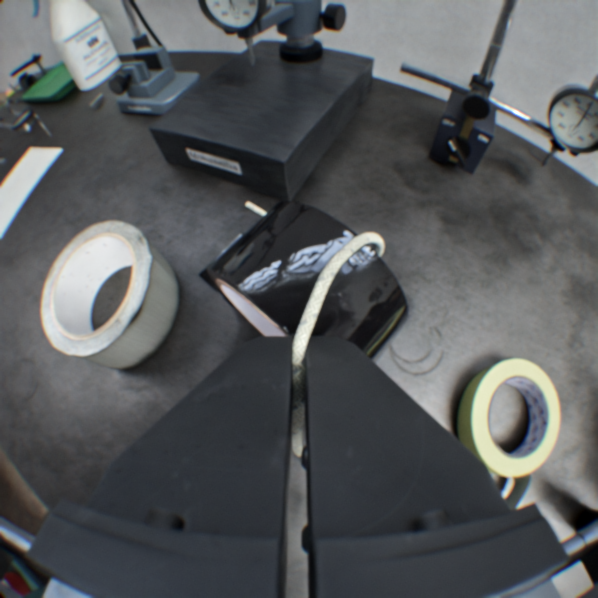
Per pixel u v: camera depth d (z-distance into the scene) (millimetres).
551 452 165
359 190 254
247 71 260
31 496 840
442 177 258
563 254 224
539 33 164
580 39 136
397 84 319
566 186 255
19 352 214
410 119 290
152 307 186
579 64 161
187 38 370
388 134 281
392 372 199
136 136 306
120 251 216
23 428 188
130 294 175
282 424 60
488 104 182
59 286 186
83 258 202
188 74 317
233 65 268
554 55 173
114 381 204
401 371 199
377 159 267
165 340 214
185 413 62
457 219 240
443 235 235
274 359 86
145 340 191
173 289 216
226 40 357
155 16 334
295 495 173
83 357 167
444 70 272
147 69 270
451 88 203
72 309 199
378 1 228
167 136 237
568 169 266
